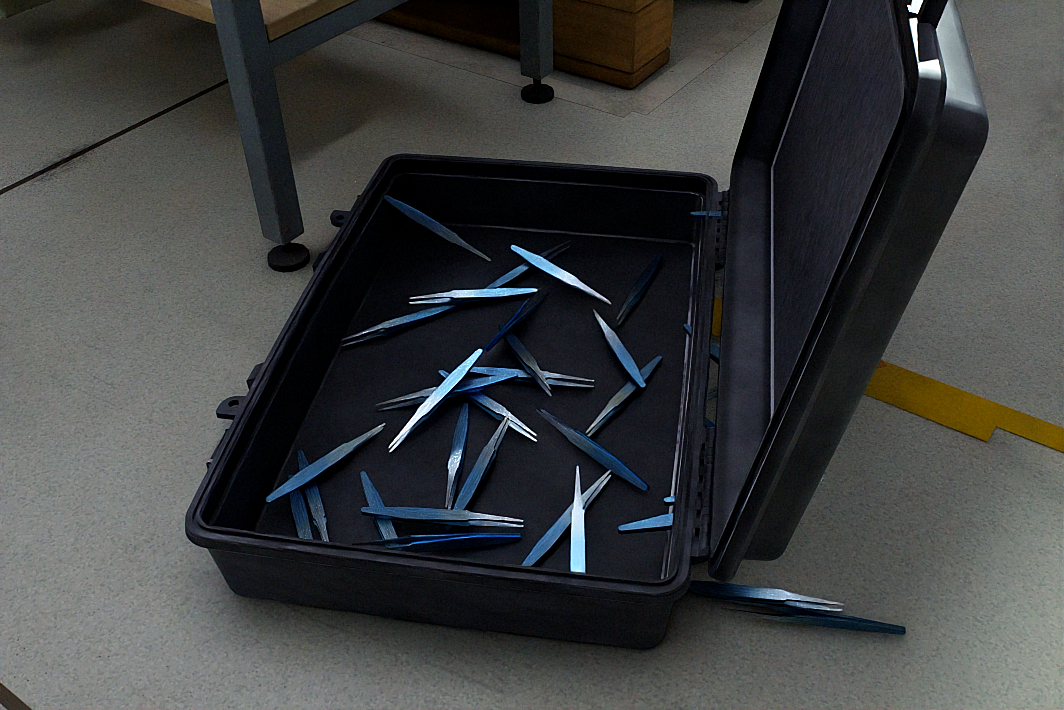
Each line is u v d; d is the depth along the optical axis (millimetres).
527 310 949
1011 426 851
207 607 734
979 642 698
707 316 842
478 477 796
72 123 1294
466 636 711
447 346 933
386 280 1011
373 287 1003
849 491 803
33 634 720
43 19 1548
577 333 943
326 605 720
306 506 792
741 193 944
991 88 1309
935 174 445
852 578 740
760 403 733
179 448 855
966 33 1436
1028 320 956
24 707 677
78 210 1139
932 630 706
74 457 850
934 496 797
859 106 676
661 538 760
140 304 1006
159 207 1140
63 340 966
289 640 711
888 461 826
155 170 1201
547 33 1262
